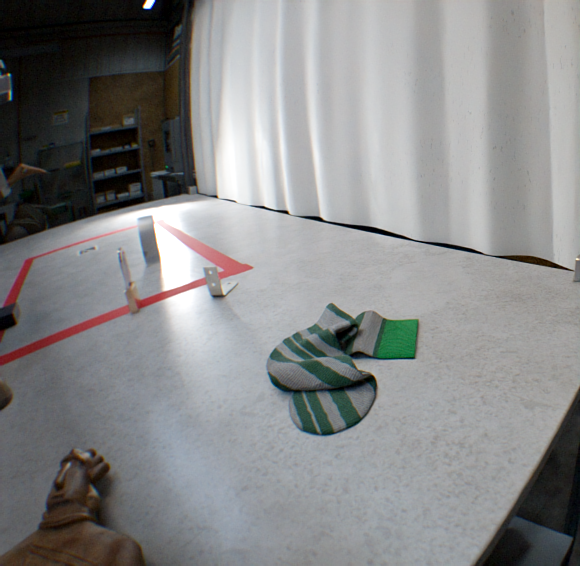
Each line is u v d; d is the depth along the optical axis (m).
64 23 1.988
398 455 0.222
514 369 0.329
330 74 0.758
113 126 3.137
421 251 0.653
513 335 0.389
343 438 0.231
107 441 0.144
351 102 0.753
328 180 0.826
